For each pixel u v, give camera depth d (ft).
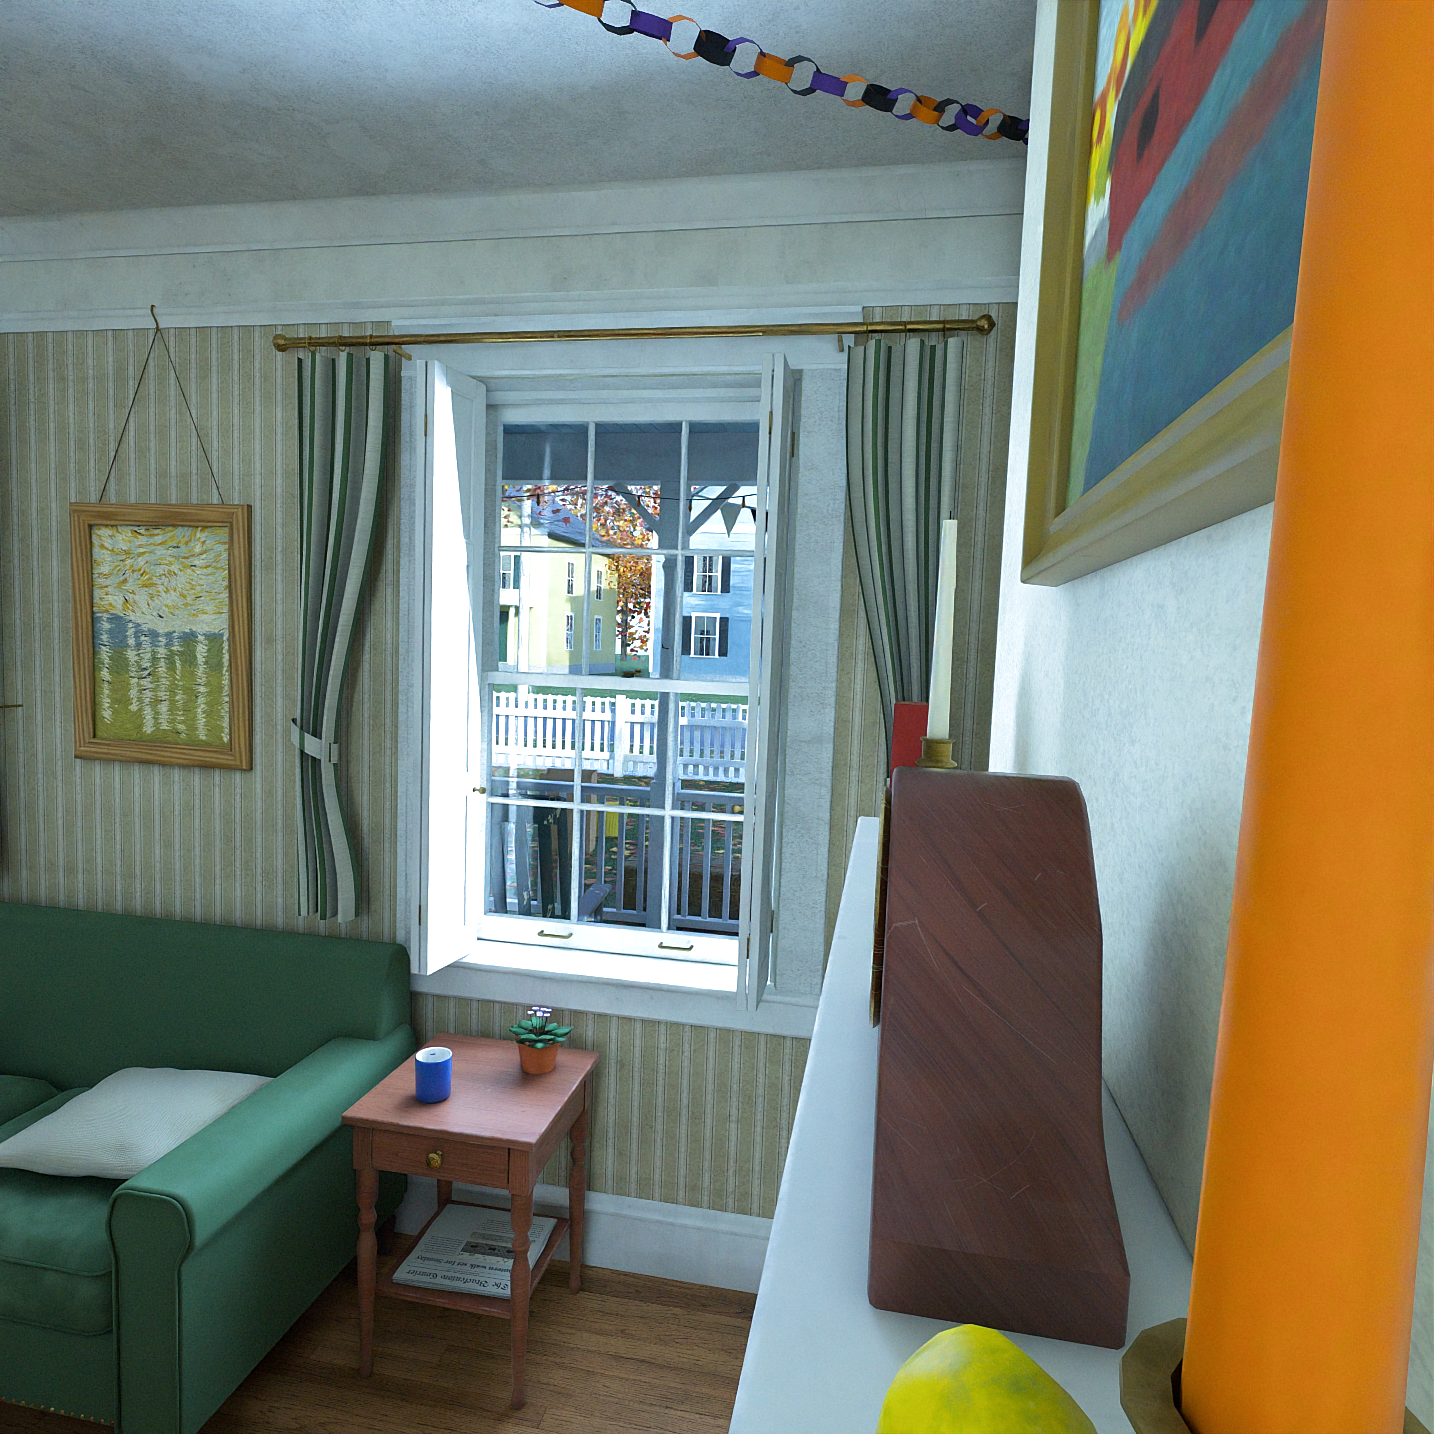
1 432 8.549
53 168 7.211
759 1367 1.113
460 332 7.550
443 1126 6.337
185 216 7.810
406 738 7.921
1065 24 2.662
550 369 7.432
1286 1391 0.312
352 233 7.676
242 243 7.906
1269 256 1.225
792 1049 7.549
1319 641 0.302
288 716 8.201
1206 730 1.431
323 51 5.622
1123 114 2.162
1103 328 2.257
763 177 6.863
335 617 7.677
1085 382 2.449
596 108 6.114
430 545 7.143
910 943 1.441
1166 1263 1.334
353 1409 6.409
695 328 6.903
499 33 5.391
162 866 8.566
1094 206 2.456
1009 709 3.815
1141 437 1.838
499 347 7.513
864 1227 1.390
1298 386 0.313
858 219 6.945
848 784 7.302
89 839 8.697
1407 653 0.290
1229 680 1.345
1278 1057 0.313
